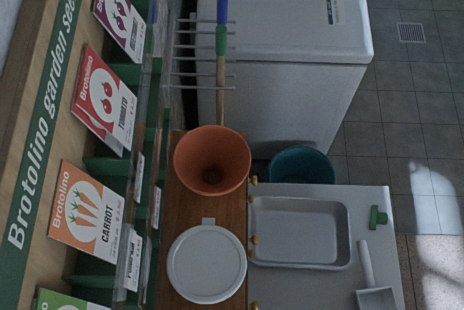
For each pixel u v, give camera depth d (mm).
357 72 1667
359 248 1192
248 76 1702
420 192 2294
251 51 1582
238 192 977
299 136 2088
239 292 887
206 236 803
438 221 2231
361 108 2499
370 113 2486
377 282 1204
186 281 769
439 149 2402
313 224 1265
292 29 1620
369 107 2503
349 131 2435
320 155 2101
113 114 540
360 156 2372
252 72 1680
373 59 2644
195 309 872
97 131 515
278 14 1648
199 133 928
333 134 2064
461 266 2142
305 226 1262
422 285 2100
